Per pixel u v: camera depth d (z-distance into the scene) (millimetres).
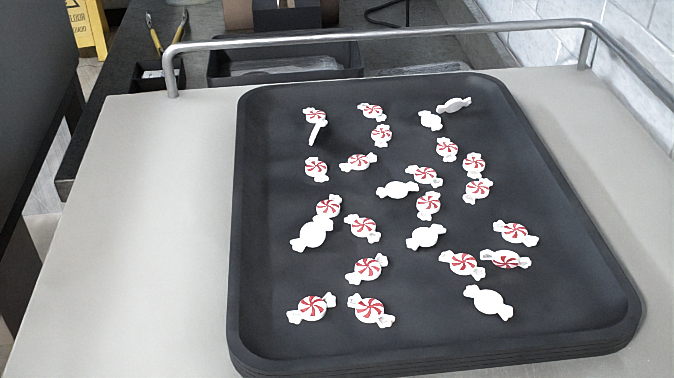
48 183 2402
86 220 564
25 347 453
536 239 503
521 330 435
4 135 1135
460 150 609
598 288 459
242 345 412
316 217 531
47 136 1387
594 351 416
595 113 690
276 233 521
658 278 494
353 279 474
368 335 436
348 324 444
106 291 496
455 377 427
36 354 448
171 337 458
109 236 547
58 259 525
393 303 458
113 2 3489
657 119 677
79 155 1005
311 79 1015
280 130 644
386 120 655
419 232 510
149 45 1323
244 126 623
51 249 535
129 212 572
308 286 473
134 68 1141
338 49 1162
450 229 520
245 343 417
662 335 450
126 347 452
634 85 717
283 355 420
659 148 635
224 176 612
